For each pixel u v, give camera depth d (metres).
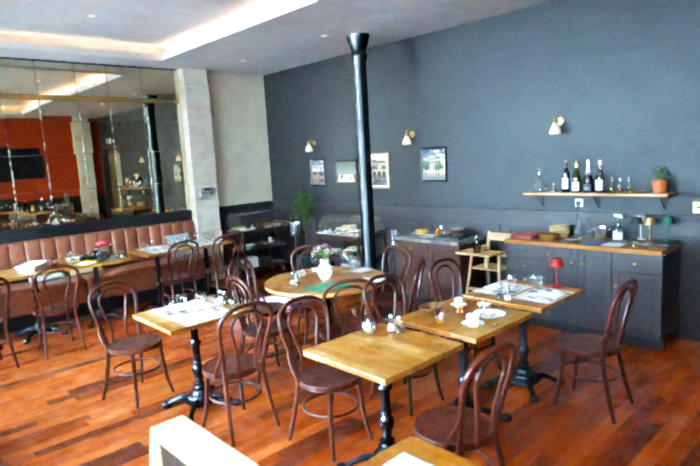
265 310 5.133
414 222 7.267
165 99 8.133
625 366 4.514
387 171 7.490
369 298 5.356
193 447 1.699
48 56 6.835
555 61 5.599
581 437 3.460
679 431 3.467
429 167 6.954
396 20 5.979
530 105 5.861
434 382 4.407
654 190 4.929
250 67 8.438
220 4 5.568
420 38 6.796
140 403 4.319
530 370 4.208
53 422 4.074
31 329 6.253
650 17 4.916
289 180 9.149
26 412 4.271
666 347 4.876
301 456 3.419
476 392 2.507
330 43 6.992
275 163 9.373
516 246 5.636
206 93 8.423
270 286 4.792
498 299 3.979
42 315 5.441
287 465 3.327
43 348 5.810
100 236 7.525
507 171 6.167
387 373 2.731
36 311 5.442
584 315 5.209
